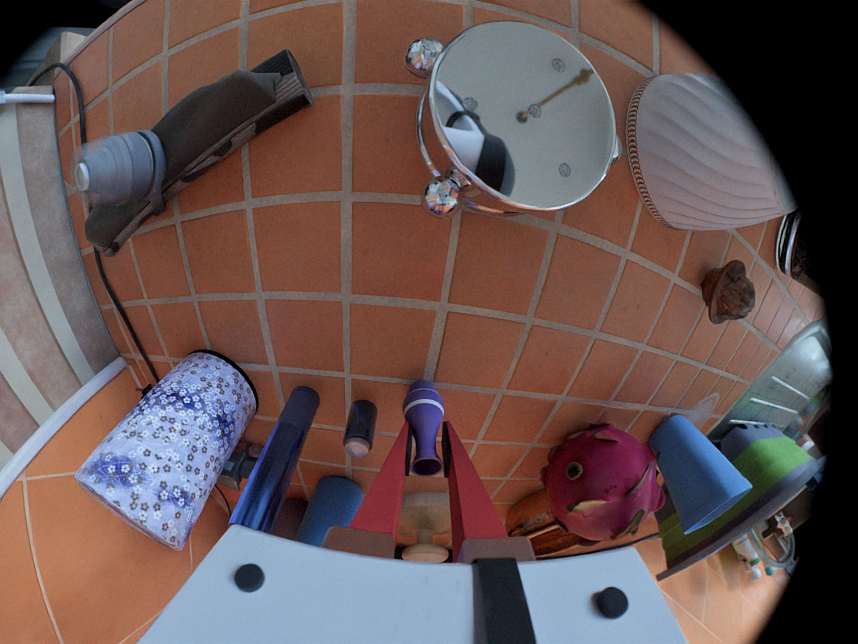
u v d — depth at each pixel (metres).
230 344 0.162
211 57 0.053
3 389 0.075
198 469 0.121
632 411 0.144
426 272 0.118
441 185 0.070
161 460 0.102
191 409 0.130
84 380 0.150
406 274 0.120
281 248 0.119
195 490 0.116
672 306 0.089
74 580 0.103
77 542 0.118
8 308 0.072
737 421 0.117
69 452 0.127
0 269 0.059
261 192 0.101
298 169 0.093
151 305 0.149
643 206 0.066
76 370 0.141
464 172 0.057
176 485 0.104
